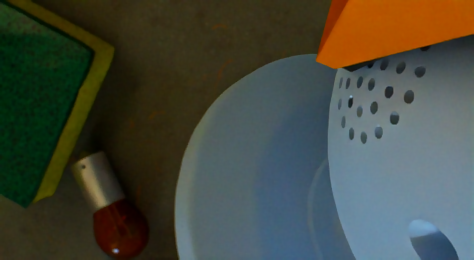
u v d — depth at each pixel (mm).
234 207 127
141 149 395
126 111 394
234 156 130
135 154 395
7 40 356
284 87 140
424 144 91
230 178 128
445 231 90
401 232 94
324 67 147
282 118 136
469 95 88
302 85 142
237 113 134
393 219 95
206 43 392
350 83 102
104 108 393
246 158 130
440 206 90
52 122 360
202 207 126
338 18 83
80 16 390
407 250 94
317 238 131
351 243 106
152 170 396
